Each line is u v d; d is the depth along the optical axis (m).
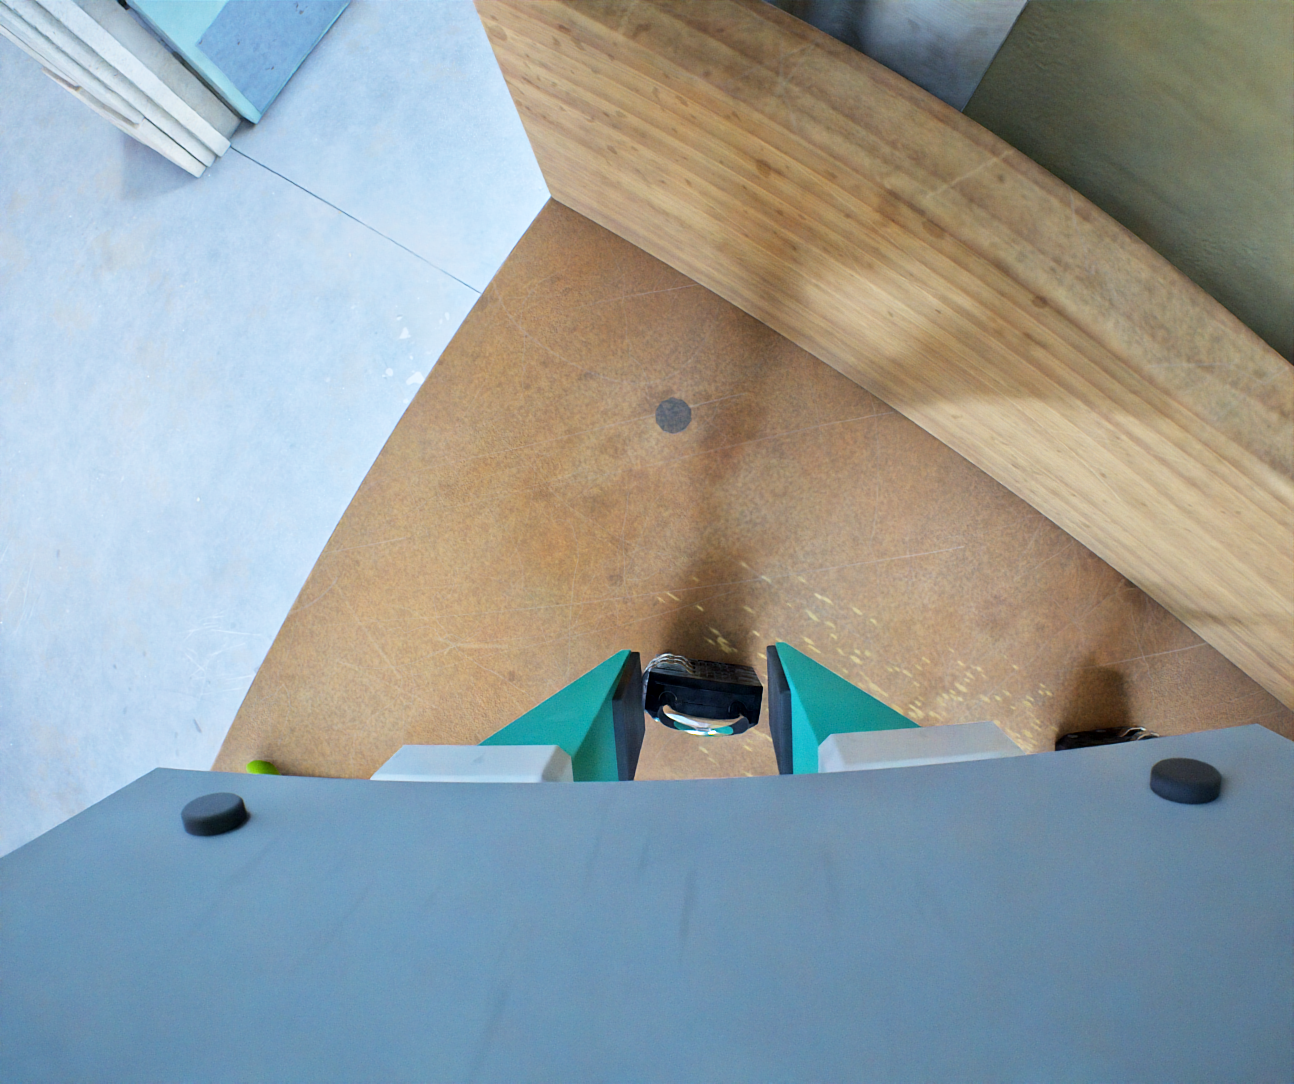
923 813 0.056
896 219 0.099
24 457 1.086
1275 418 0.090
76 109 1.090
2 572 1.086
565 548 0.178
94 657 1.080
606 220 0.170
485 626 0.178
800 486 0.177
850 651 0.176
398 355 1.069
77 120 1.090
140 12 0.785
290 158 1.077
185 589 1.076
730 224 0.133
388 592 0.179
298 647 0.179
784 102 0.092
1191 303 0.091
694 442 0.177
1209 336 0.091
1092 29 0.094
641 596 0.177
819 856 0.051
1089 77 0.103
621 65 0.100
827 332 0.155
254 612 1.072
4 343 1.089
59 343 1.086
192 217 1.081
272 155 1.078
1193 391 0.091
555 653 0.178
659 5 0.093
